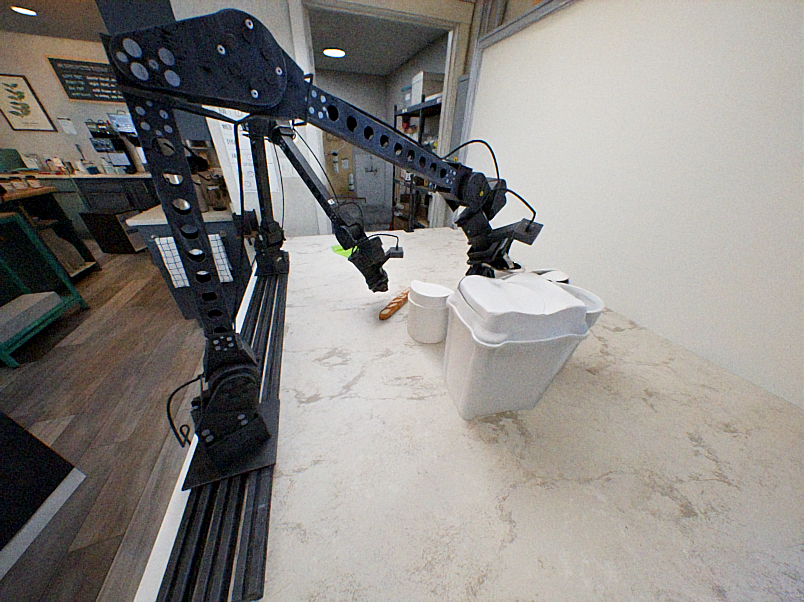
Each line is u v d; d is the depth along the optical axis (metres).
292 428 0.527
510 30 1.153
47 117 3.636
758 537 0.396
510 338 0.419
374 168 5.313
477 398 0.504
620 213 0.881
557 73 1.019
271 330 0.755
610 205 0.907
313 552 0.368
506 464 0.476
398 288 1.062
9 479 0.948
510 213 1.356
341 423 0.539
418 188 3.065
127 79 0.203
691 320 0.751
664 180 0.764
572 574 0.356
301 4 1.396
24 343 1.981
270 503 0.414
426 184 3.030
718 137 0.657
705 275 0.712
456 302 0.501
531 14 1.057
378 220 5.311
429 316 0.707
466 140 1.598
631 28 0.788
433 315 0.704
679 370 0.694
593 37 0.886
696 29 0.667
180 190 0.263
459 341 0.519
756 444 0.522
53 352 1.905
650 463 0.485
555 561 0.366
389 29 2.787
